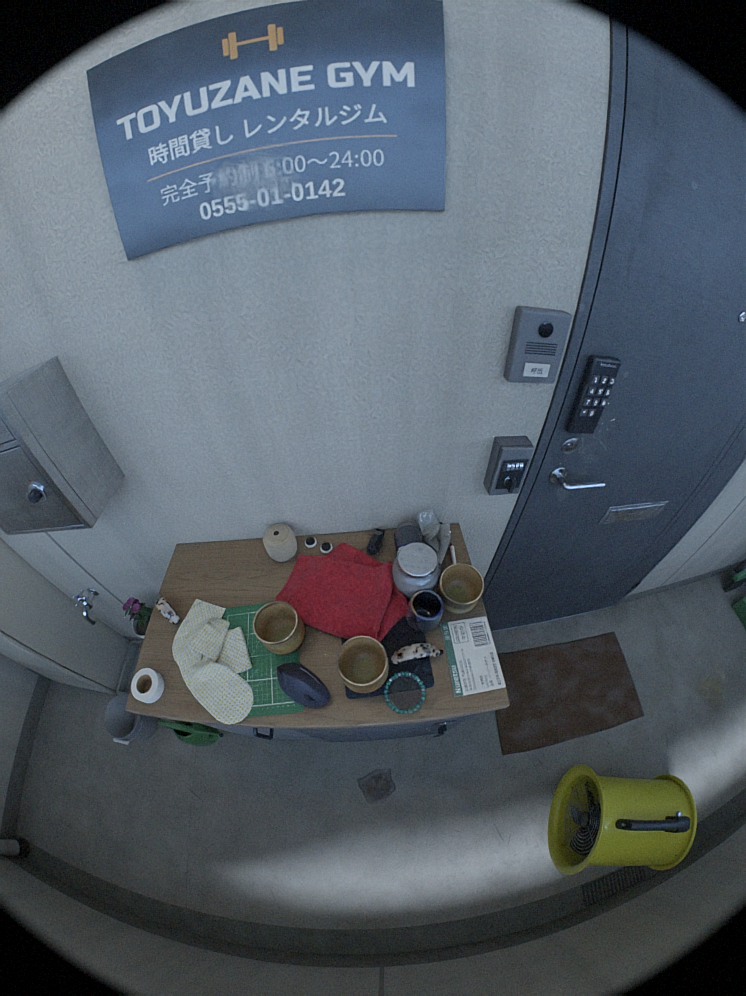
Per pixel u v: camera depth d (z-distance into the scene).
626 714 1.039
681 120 0.152
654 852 0.455
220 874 0.711
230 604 0.659
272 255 0.355
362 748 1.094
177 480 0.632
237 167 0.255
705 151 0.173
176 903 0.591
